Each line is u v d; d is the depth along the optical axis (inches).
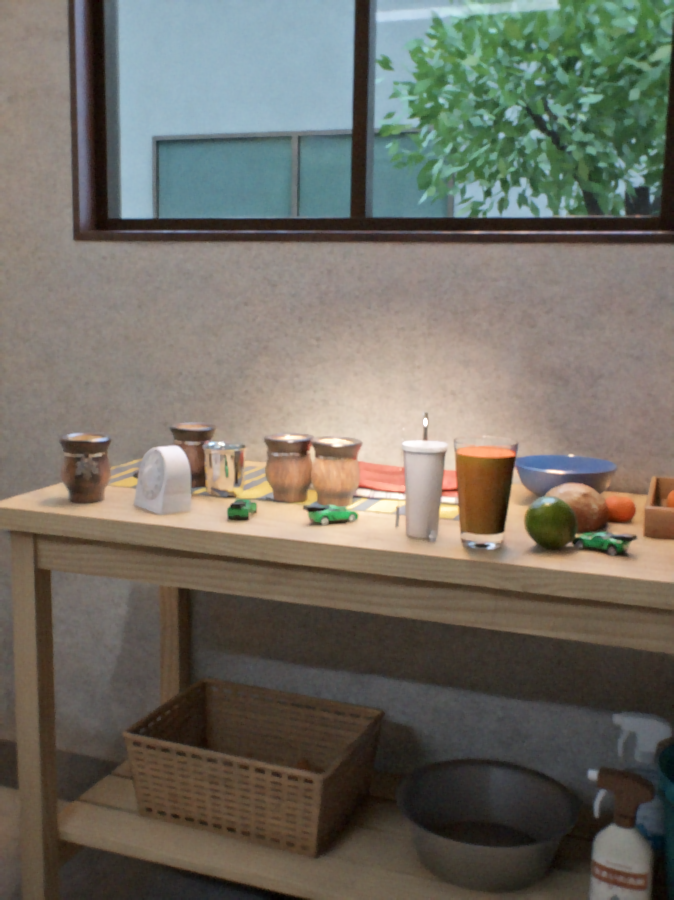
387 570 56.96
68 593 91.29
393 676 81.49
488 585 55.05
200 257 82.08
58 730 93.88
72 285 86.58
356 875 66.85
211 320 82.55
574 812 67.51
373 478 72.23
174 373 84.41
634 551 57.31
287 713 79.55
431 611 57.99
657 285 70.42
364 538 59.16
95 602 90.42
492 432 75.89
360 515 64.82
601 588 52.97
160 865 84.51
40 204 86.53
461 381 76.14
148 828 72.07
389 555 56.79
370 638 81.71
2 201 87.80
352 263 77.76
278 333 80.69
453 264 75.10
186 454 71.25
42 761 69.19
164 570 63.73
